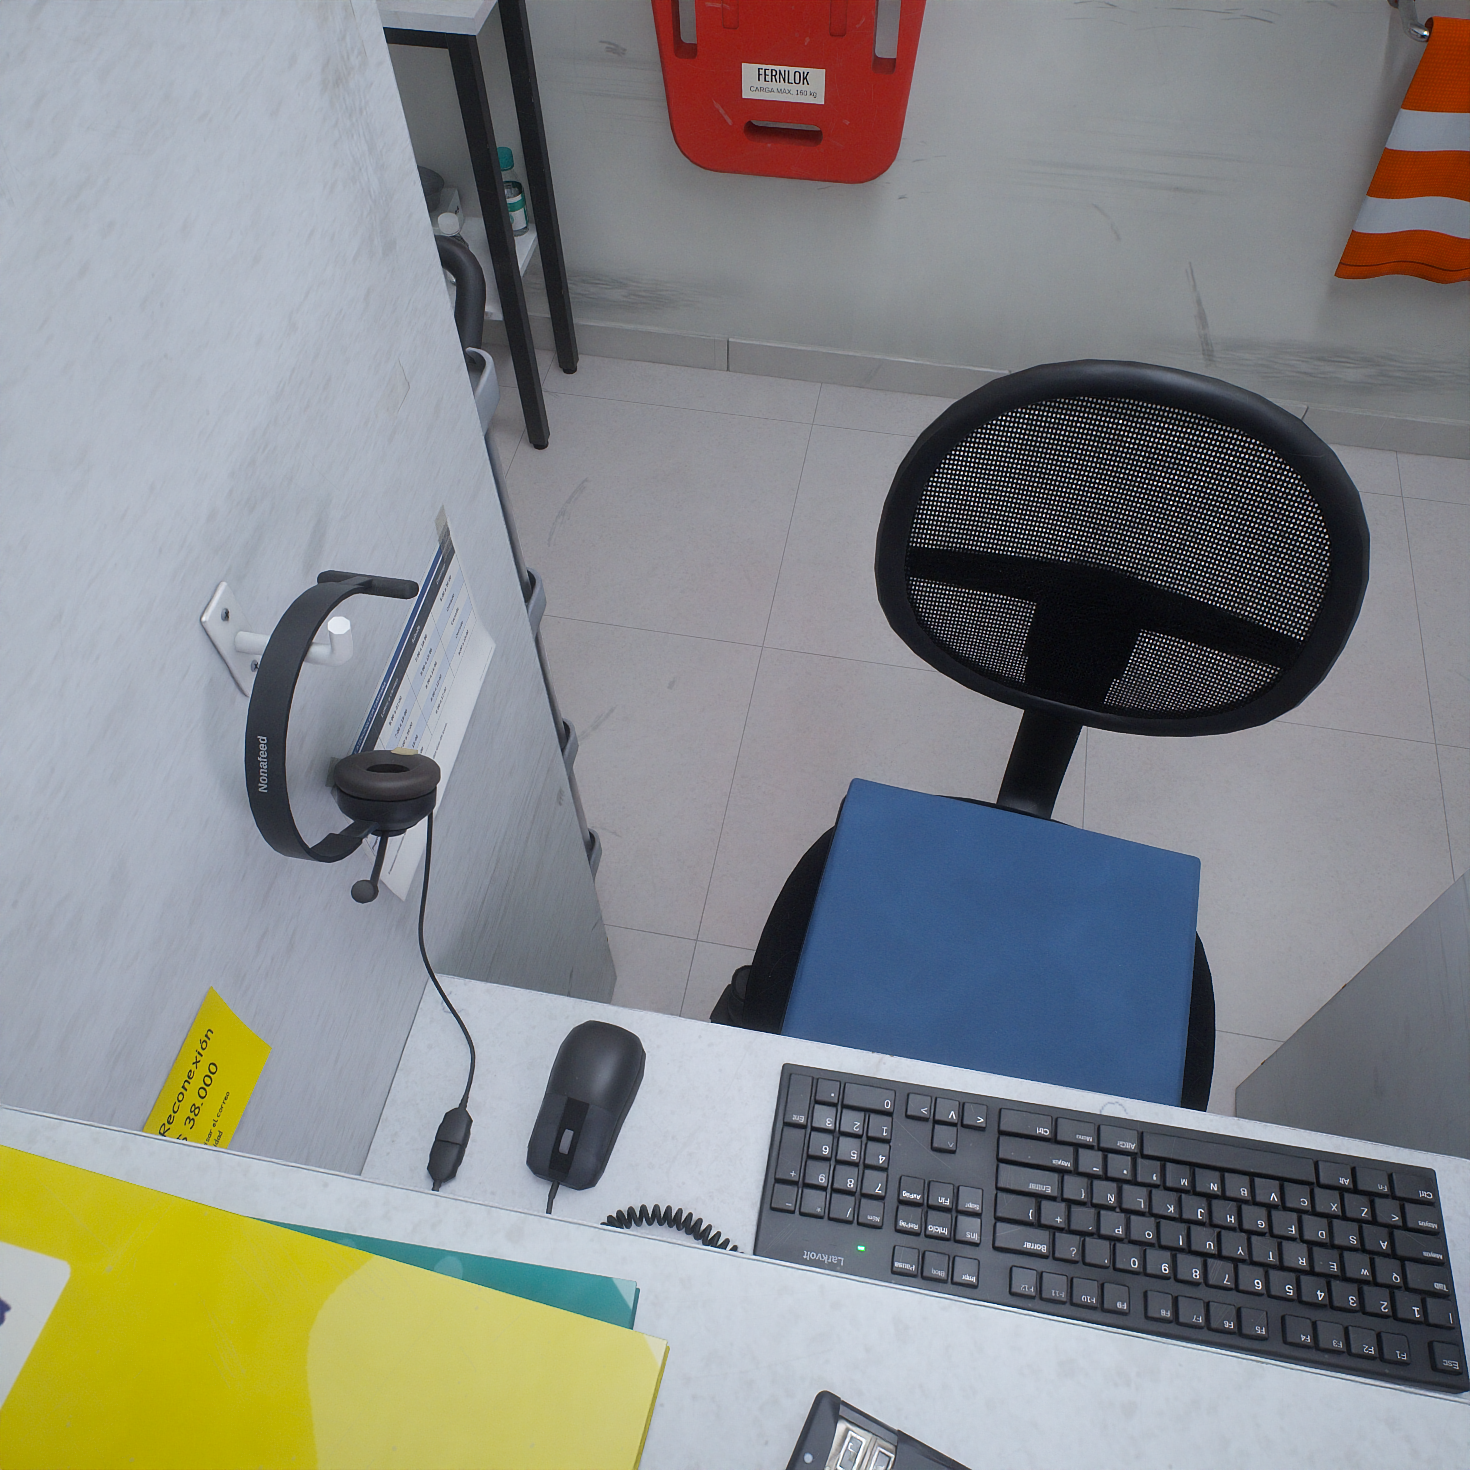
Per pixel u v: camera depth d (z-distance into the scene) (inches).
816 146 72.79
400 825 26.93
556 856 49.39
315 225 23.41
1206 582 42.42
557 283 86.31
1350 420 86.08
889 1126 32.97
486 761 38.65
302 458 24.27
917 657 78.38
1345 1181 32.07
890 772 73.79
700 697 76.95
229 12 19.76
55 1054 19.40
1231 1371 14.45
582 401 91.57
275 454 23.24
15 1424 13.39
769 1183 32.32
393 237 26.74
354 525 26.99
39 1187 14.77
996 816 48.89
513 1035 35.24
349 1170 32.45
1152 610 43.81
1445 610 79.81
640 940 68.16
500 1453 13.18
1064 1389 14.37
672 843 71.41
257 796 22.22
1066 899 46.87
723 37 68.60
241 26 20.14
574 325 92.12
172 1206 14.63
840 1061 34.69
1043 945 45.84
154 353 19.19
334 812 28.20
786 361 91.15
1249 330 82.13
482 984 36.09
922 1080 34.37
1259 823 71.56
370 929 31.37
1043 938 45.99
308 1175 15.81
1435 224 68.78
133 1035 21.48
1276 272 78.33
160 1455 13.21
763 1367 14.54
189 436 20.43
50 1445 13.28
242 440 22.04
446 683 33.99
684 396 91.70
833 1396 13.93
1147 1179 32.12
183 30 18.70
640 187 81.89
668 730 75.65
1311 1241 31.24
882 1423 13.95
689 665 78.29
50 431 17.17
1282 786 72.88
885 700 76.62
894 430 89.45
